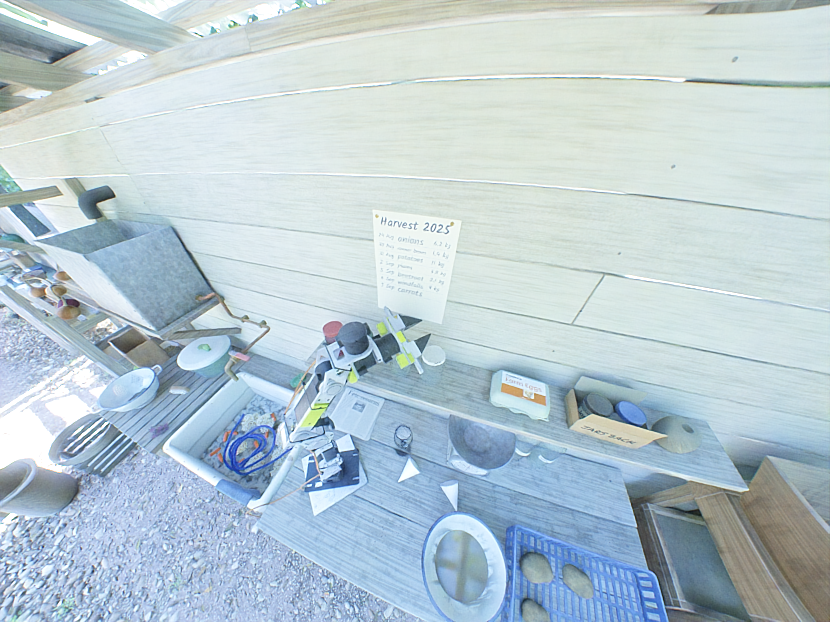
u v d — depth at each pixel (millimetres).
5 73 511
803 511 379
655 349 481
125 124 578
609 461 822
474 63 306
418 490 794
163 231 766
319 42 373
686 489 644
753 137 251
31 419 1701
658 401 568
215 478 788
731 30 210
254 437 1097
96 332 2618
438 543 657
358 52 338
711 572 591
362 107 387
